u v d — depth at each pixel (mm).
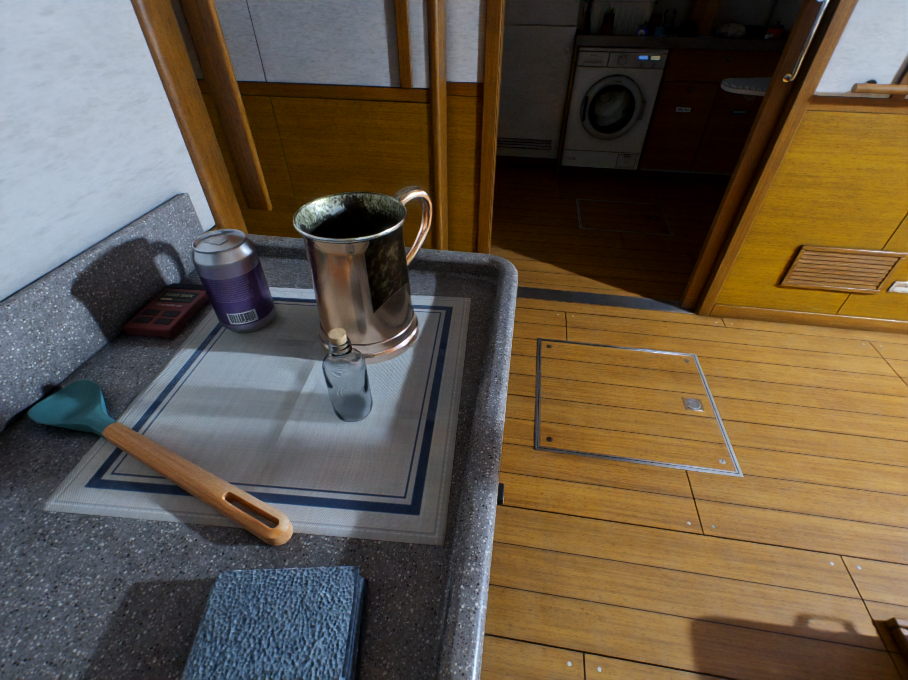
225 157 1814
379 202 484
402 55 1469
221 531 349
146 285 566
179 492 374
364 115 1622
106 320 515
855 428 1585
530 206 3060
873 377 1786
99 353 508
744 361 1855
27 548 337
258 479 384
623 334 1987
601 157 3414
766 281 1946
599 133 3266
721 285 1981
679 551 1244
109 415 438
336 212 486
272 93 1623
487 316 568
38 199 444
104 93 500
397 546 340
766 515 1329
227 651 267
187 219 624
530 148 3543
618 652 1059
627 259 2506
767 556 1235
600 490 1389
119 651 287
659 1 3200
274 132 1715
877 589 1171
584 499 1365
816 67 1432
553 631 1092
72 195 477
